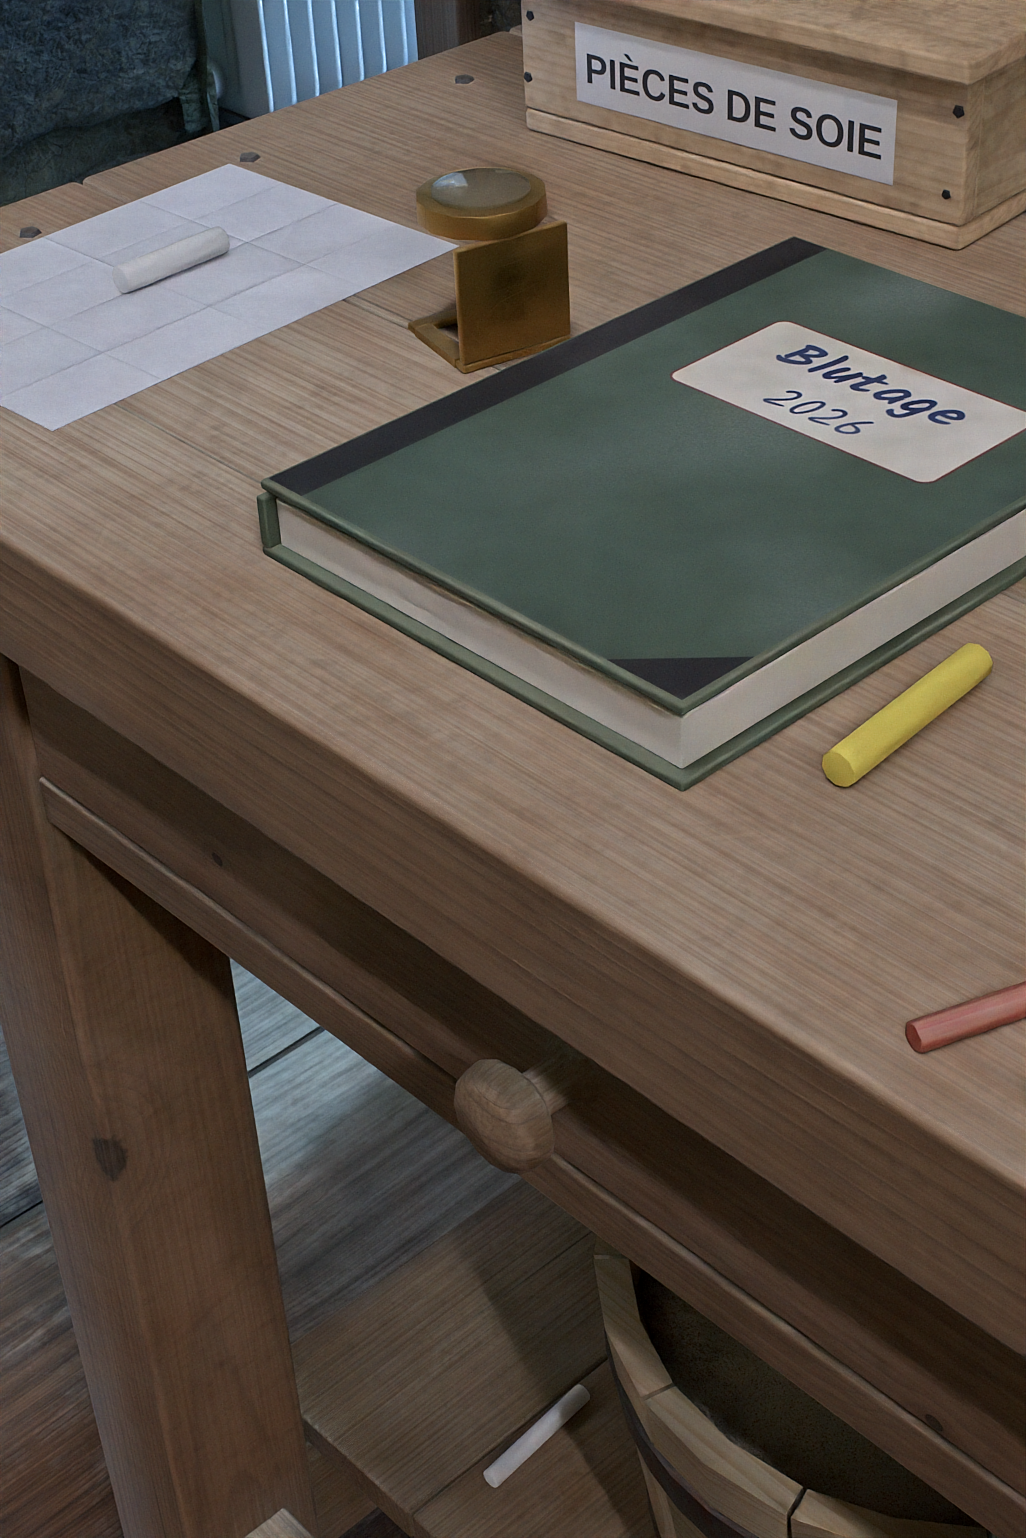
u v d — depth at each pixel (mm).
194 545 649
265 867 727
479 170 733
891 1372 585
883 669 583
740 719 555
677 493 609
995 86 762
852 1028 476
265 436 700
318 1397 1174
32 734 826
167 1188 983
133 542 652
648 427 640
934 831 528
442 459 631
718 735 552
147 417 714
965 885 512
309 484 622
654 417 645
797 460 621
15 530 660
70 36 2421
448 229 708
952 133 764
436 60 967
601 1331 1201
